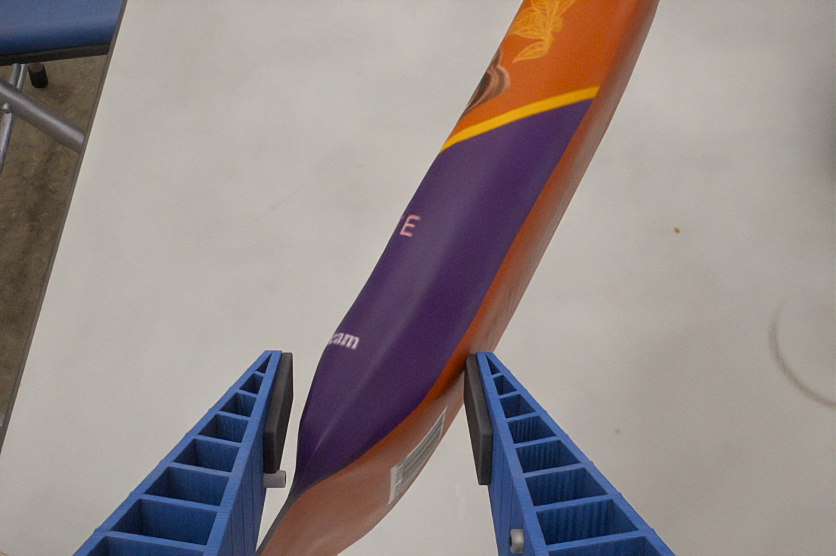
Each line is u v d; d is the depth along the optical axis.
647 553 0.119
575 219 0.402
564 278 0.389
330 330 0.392
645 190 0.404
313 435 0.168
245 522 0.138
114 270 0.421
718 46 0.436
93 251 0.428
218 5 0.493
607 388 0.364
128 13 0.499
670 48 0.439
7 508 0.374
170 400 0.387
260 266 0.412
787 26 0.436
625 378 0.365
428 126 0.436
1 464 0.383
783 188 0.396
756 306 0.372
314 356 0.387
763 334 0.366
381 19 0.472
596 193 0.407
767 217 0.390
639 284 0.383
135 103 0.468
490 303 0.188
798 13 0.439
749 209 0.393
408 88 0.449
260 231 0.421
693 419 0.354
